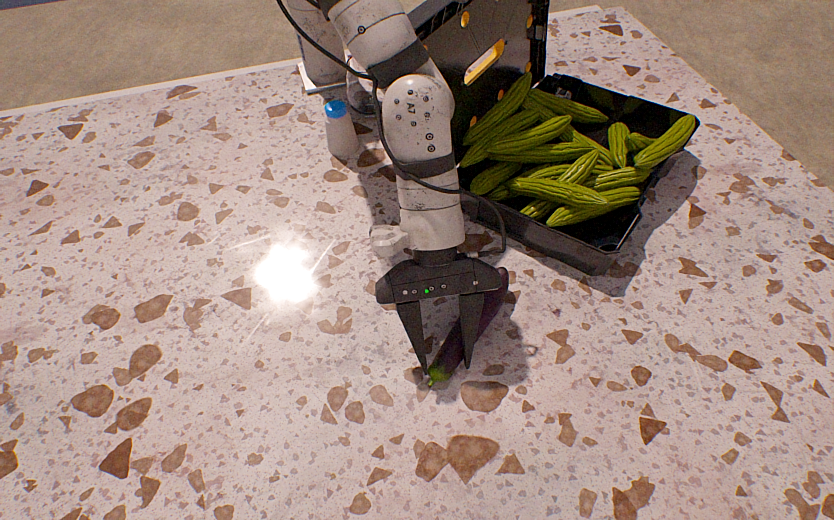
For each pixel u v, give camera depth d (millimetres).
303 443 616
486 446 606
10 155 953
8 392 669
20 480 602
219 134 967
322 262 777
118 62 2569
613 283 736
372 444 612
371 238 550
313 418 633
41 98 2409
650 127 908
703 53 2432
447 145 491
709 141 907
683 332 685
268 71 1085
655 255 763
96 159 937
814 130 2083
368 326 708
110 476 601
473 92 787
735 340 676
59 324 728
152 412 646
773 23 2565
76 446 623
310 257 784
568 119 815
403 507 569
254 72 1085
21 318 737
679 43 2489
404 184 521
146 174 908
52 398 662
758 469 580
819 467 579
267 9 2832
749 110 2172
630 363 662
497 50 811
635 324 695
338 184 876
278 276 765
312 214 837
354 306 728
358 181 878
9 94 2437
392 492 579
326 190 868
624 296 722
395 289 569
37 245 818
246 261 784
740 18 2603
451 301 728
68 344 708
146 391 663
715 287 726
